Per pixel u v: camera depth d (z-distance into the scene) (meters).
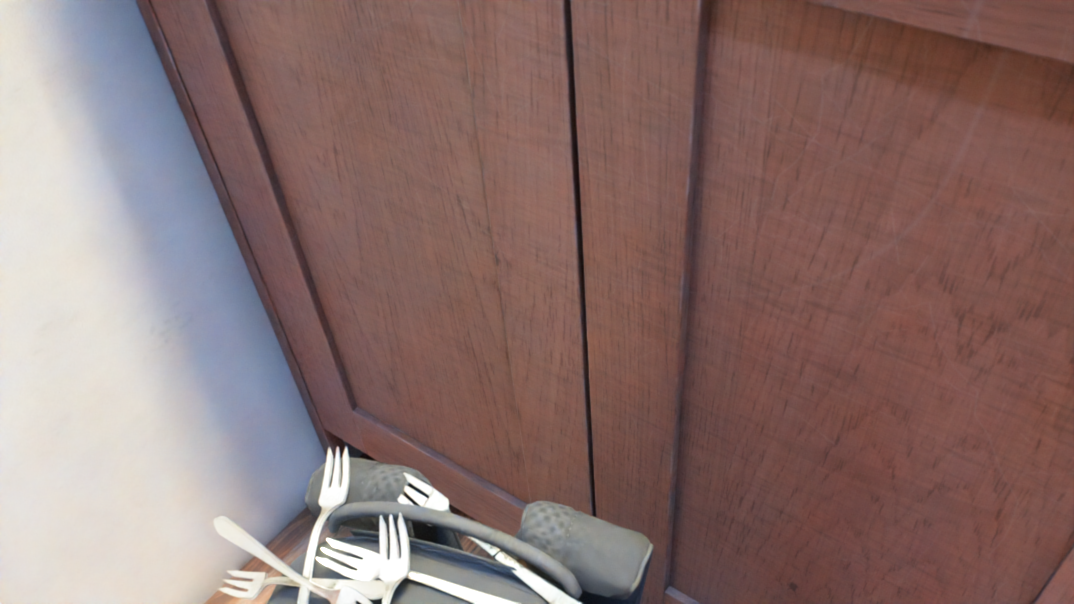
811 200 0.430
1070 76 0.327
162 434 0.875
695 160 0.453
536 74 0.473
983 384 0.440
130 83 0.692
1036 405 0.430
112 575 0.908
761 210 0.452
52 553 0.838
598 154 0.484
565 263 0.562
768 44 0.391
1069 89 0.330
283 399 0.984
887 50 0.361
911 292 0.430
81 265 0.729
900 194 0.400
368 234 0.698
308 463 1.067
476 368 0.735
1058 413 0.425
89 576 0.886
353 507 0.491
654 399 0.601
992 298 0.406
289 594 0.516
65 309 0.736
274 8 0.583
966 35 0.332
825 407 0.518
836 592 0.635
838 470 0.547
